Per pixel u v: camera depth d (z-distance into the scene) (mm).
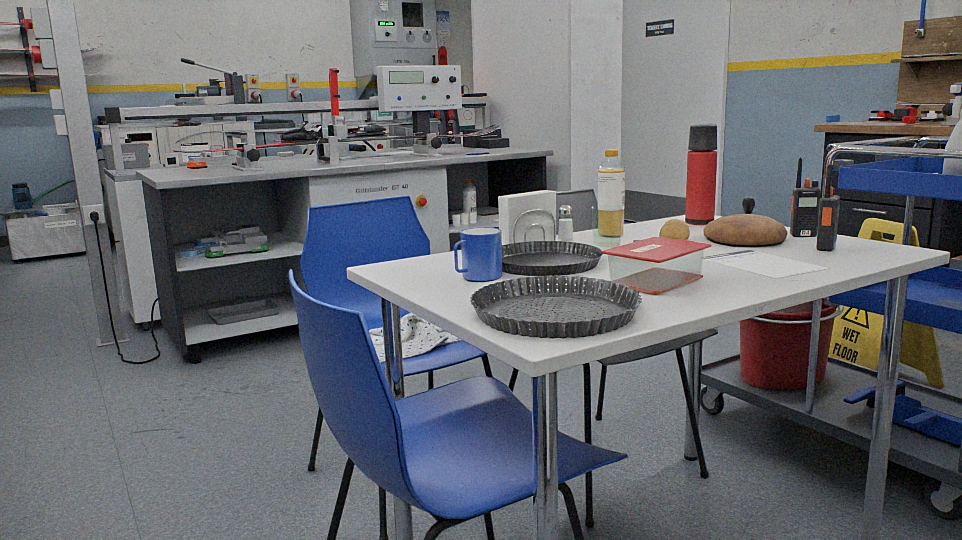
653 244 1380
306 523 1921
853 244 1646
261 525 1919
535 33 4004
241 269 3677
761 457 2192
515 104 4268
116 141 3384
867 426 2057
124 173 3406
